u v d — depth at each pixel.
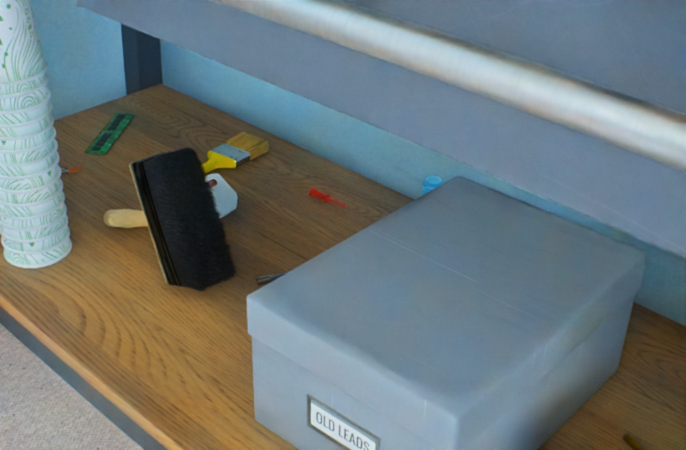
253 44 0.362
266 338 0.788
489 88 0.234
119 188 1.225
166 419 0.855
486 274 0.821
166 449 0.860
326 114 1.371
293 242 1.120
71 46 1.502
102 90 1.581
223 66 1.502
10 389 1.199
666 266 1.055
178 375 0.909
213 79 1.533
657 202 0.262
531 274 0.822
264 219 1.164
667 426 0.853
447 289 0.801
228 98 1.523
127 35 1.476
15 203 1.020
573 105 0.218
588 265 0.836
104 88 1.582
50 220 1.047
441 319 0.765
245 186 1.235
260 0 0.283
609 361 0.891
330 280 0.810
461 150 0.307
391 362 0.716
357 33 0.259
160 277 1.052
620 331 0.883
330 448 0.791
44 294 1.019
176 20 0.392
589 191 0.277
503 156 0.296
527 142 0.287
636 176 0.264
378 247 0.856
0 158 0.995
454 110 0.303
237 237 1.127
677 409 0.873
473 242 0.866
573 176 0.279
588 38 0.259
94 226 1.143
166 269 1.025
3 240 1.068
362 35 0.258
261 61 0.362
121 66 1.591
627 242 1.082
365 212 1.183
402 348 0.732
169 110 1.436
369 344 0.735
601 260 0.843
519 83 0.228
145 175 0.987
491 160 0.300
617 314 0.857
